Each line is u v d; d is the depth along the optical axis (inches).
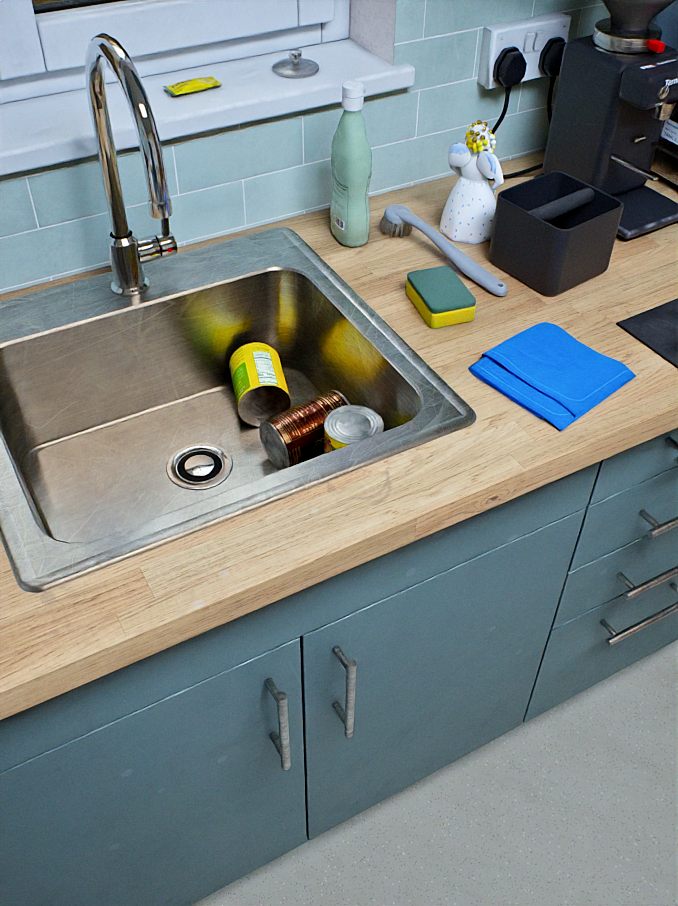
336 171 49.42
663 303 47.99
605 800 64.81
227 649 38.66
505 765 66.69
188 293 48.34
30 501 37.77
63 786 38.96
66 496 46.45
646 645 65.22
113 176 43.72
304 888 60.20
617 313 47.28
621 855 61.96
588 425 40.80
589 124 51.57
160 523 36.12
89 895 46.46
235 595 33.82
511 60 52.58
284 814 52.22
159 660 36.70
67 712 35.81
